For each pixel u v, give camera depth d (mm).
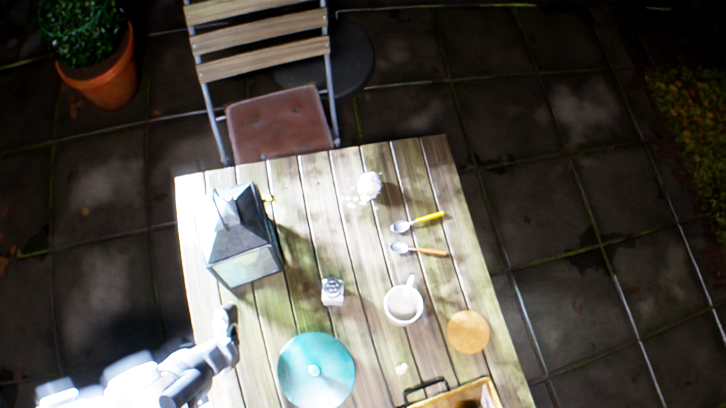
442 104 2185
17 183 1132
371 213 1142
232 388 840
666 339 2223
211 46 1131
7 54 1205
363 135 1958
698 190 2675
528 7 2655
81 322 1145
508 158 2231
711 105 2985
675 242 2465
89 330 1154
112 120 1436
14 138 1163
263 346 908
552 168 2314
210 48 1132
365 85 2021
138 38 1592
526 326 1966
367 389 980
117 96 1390
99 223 1297
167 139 1541
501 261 2026
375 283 1083
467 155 2144
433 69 2229
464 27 2408
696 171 2724
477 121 2234
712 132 2912
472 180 2109
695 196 2648
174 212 1471
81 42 1068
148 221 1410
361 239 1106
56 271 1145
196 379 587
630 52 2868
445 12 2392
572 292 2113
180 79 1642
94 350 1140
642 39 2965
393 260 1124
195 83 1671
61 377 1033
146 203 1425
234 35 1162
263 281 961
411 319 1083
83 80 1184
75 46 1061
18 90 1213
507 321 1937
